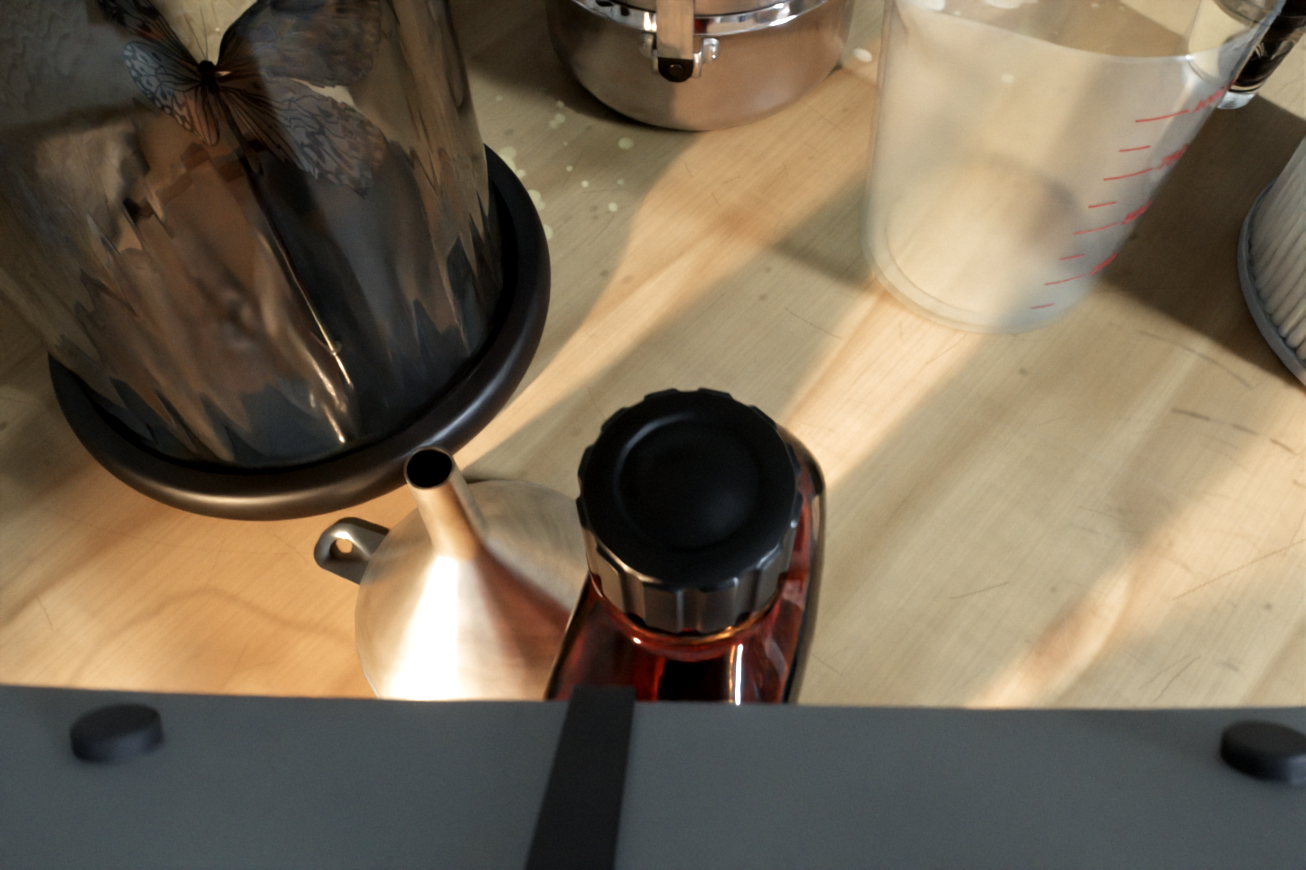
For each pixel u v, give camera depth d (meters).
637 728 0.074
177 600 0.361
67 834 0.059
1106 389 0.396
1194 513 0.371
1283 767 0.066
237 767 0.068
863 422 0.391
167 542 0.372
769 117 0.469
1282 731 0.069
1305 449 0.382
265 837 0.060
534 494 0.353
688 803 0.064
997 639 0.349
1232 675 0.341
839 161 0.455
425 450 0.270
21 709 0.076
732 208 0.443
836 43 0.450
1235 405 0.392
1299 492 0.374
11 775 0.066
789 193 0.447
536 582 0.316
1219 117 0.466
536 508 0.338
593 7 0.411
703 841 0.060
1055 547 0.365
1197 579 0.358
